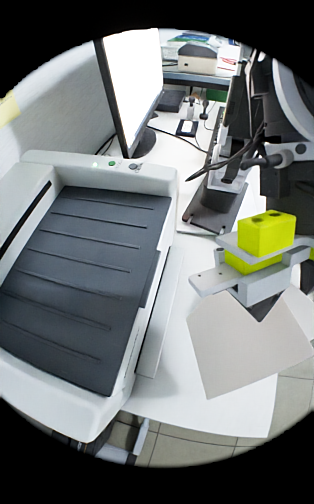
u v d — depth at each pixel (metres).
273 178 0.119
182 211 0.508
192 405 0.312
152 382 0.331
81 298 0.232
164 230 0.289
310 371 0.933
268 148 0.126
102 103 0.651
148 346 0.318
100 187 0.331
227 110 0.307
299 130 0.083
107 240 0.270
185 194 0.537
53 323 0.218
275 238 0.112
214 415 0.303
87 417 0.146
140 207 0.297
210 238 0.480
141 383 0.330
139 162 0.304
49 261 0.262
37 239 0.284
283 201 0.128
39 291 0.240
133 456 0.756
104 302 0.227
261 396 0.314
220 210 0.487
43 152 0.326
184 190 0.545
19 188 0.282
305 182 0.112
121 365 0.201
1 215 0.256
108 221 0.288
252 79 0.105
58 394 0.155
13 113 0.340
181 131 0.692
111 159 0.309
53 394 0.154
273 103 0.107
